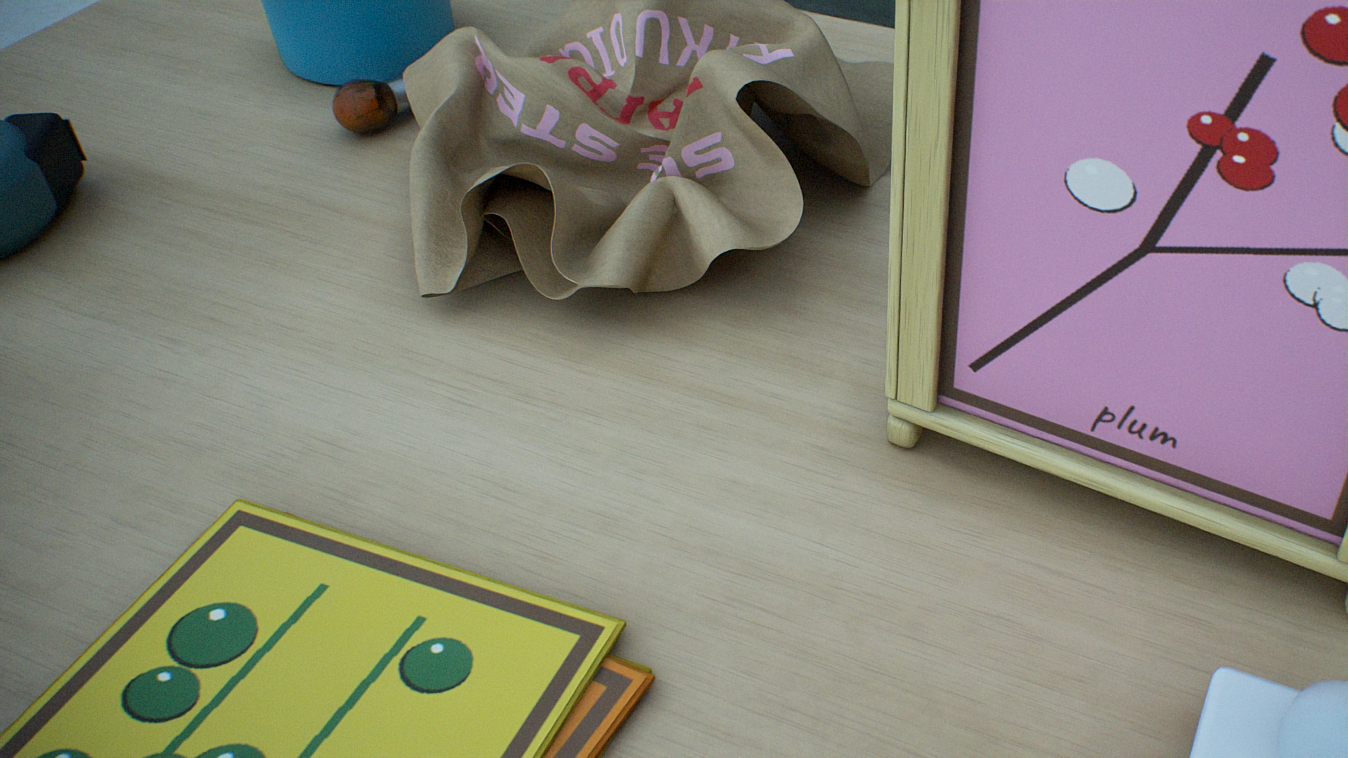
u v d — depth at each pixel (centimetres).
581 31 49.7
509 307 45.7
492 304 45.9
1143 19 28.7
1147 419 35.4
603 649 33.8
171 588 35.3
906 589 36.1
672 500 38.7
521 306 45.8
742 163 46.6
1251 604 35.8
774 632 35.0
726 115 45.8
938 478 39.4
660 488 39.0
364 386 42.5
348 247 48.5
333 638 34.0
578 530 37.8
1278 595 36.0
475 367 43.3
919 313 36.5
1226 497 35.6
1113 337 34.3
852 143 47.3
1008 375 36.9
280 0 55.3
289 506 38.4
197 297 46.1
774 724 32.8
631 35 47.4
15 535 37.5
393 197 51.1
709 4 48.6
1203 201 30.6
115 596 35.8
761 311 45.6
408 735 31.8
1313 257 30.1
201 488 39.0
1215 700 30.8
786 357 43.7
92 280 46.9
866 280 47.0
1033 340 35.7
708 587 36.2
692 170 47.1
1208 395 33.9
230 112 56.1
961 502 38.6
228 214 50.1
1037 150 32.1
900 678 33.9
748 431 41.0
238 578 35.5
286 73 58.8
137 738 31.7
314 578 35.6
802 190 51.5
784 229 43.8
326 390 42.4
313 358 43.6
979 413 38.4
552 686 32.9
